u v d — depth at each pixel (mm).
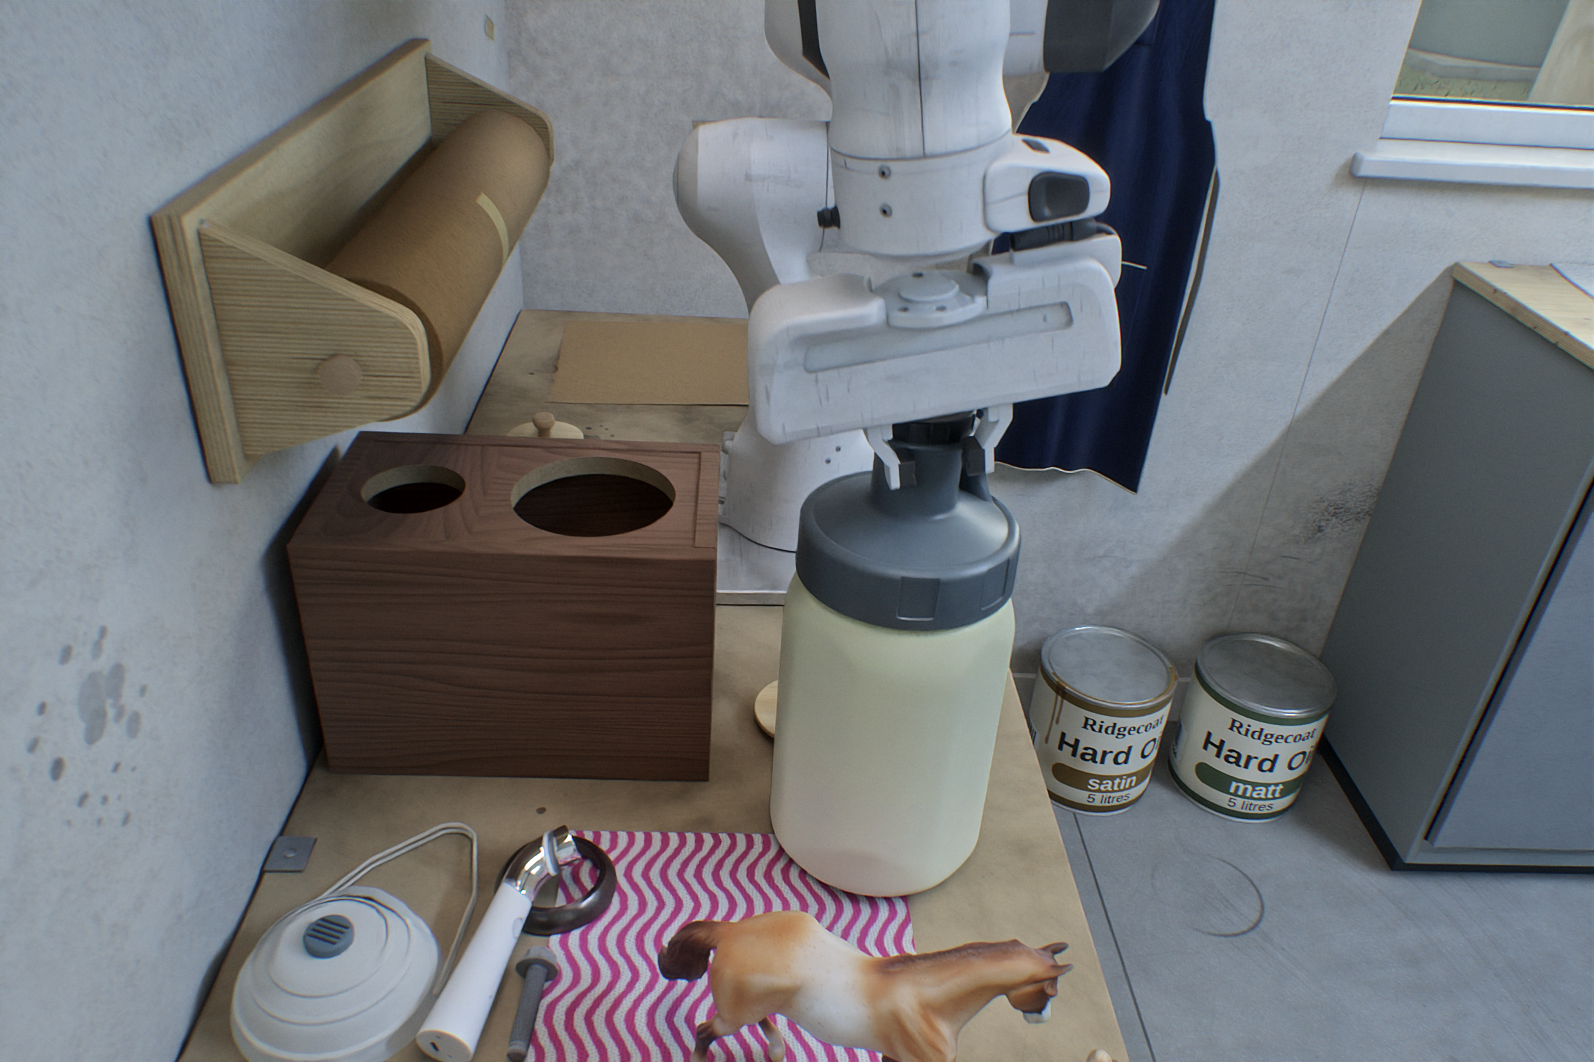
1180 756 2011
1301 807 2009
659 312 1748
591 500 938
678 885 804
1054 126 1579
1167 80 1552
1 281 494
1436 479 1792
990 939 782
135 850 625
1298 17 1564
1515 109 1737
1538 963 1754
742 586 1091
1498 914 1831
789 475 1120
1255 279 1753
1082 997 747
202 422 674
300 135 773
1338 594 2060
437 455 892
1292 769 1917
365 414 688
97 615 579
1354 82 1610
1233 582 2039
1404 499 1874
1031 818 880
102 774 589
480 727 857
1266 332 1798
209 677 709
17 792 518
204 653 701
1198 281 1701
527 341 1592
